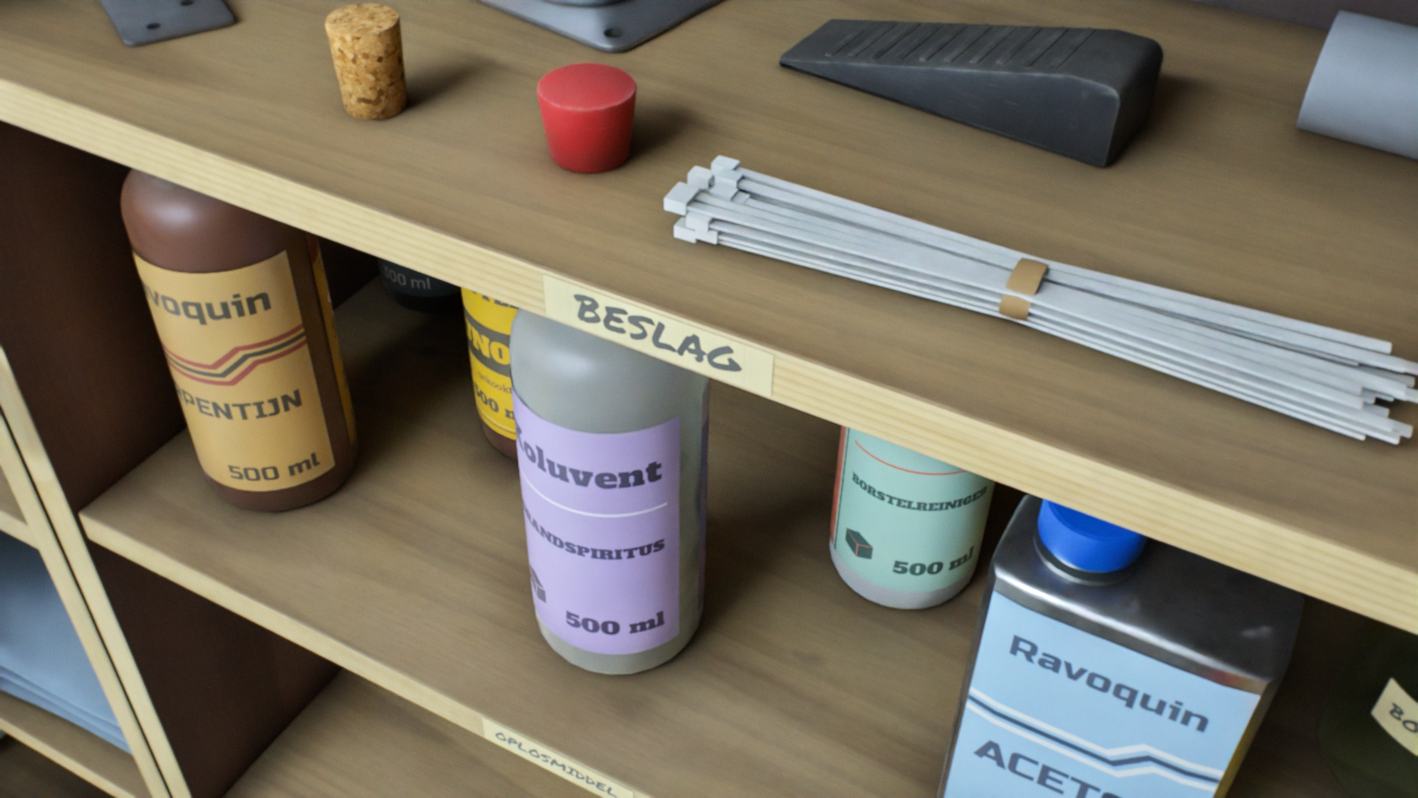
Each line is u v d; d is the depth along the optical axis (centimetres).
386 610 61.1
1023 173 43.2
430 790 84.7
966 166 43.5
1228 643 41.6
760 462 68.9
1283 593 43.4
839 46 47.7
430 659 59.0
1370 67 42.6
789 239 38.6
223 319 57.3
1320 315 37.7
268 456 62.7
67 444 63.5
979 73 43.9
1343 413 33.3
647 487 50.9
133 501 66.0
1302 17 51.8
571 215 40.9
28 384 60.3
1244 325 35.5
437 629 60.3
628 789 54.5
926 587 60.2
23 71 47.1
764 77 47.8
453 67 48.0
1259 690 41.2
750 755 55.6
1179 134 45.3
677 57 48.9
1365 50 42.7
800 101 46.5
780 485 67.7
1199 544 33.0
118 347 64.3
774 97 46.7
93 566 67.7
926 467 55.2
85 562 67.7
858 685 58.4
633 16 50.7
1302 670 59.5
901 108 46.3
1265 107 46.8
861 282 38.5
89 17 50.4
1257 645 41.7
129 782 88.7
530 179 42.4
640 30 49.8
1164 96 47.3
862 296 38.0
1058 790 48.3
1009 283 36.6
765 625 60.8
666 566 54.4
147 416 67.5
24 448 63.2
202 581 62.9
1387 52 42.5
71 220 59.4
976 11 52.3
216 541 64.1
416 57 48.5
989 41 45.7
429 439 69.8
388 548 64.0
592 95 41.5
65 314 60.8
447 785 85.0
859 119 45.7
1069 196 42.2
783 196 39.8
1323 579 31.8
